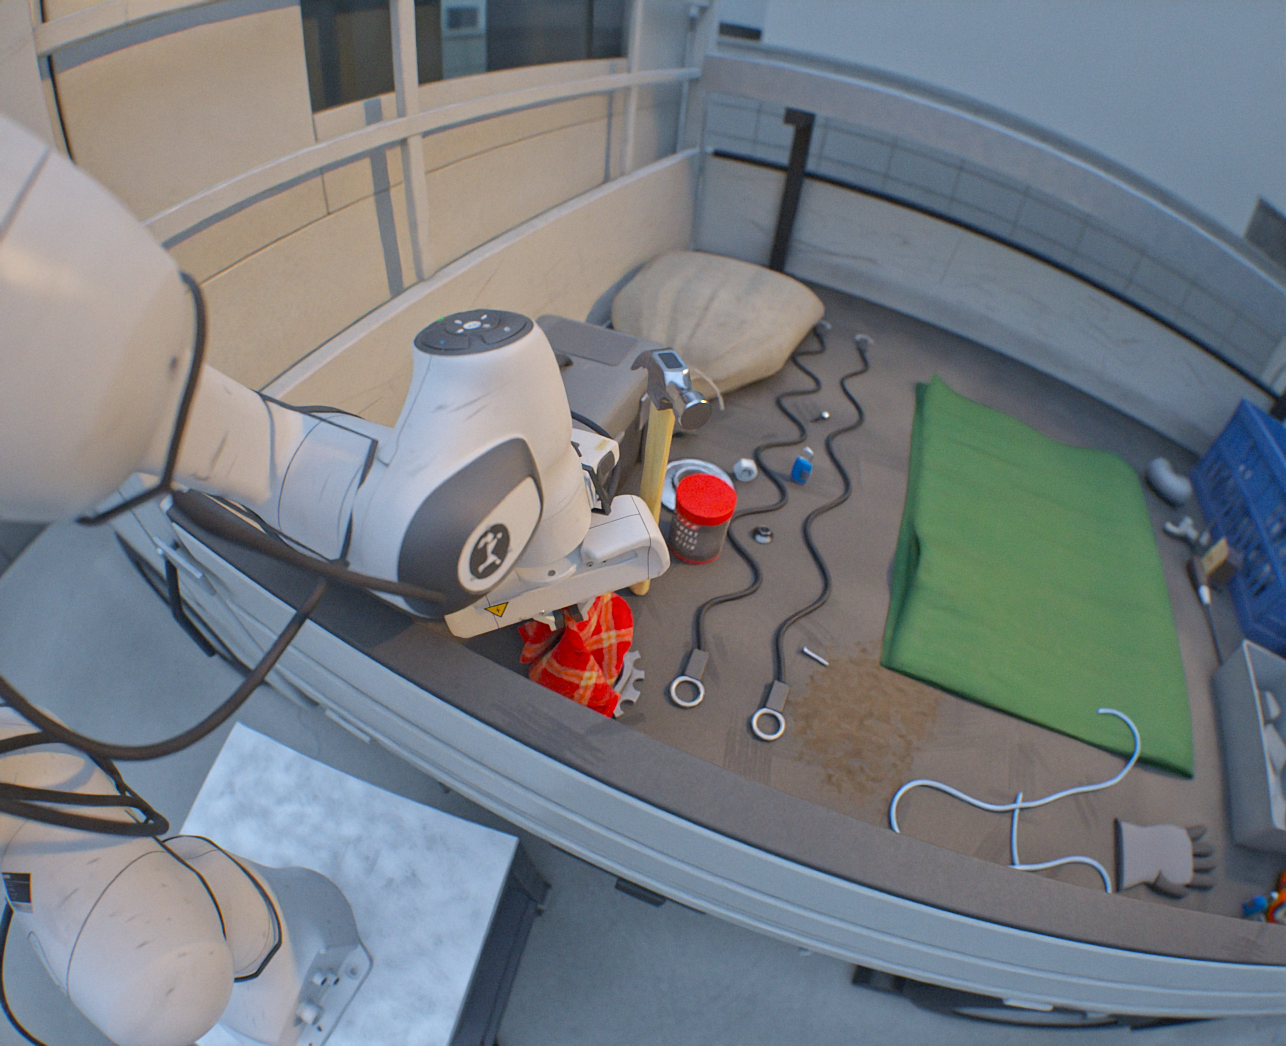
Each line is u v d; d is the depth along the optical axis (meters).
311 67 0.448
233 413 0.257
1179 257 0.754
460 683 0.327
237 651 0.801
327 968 0.403
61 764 0.210
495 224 0.826
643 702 0.637
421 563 0.276
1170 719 0.583
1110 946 0.215
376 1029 0.398
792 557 0.789
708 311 0.981
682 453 0.916
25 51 0.138
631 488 0.857
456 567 0.285
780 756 0.600
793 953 0.951
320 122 0.461
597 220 0.968
